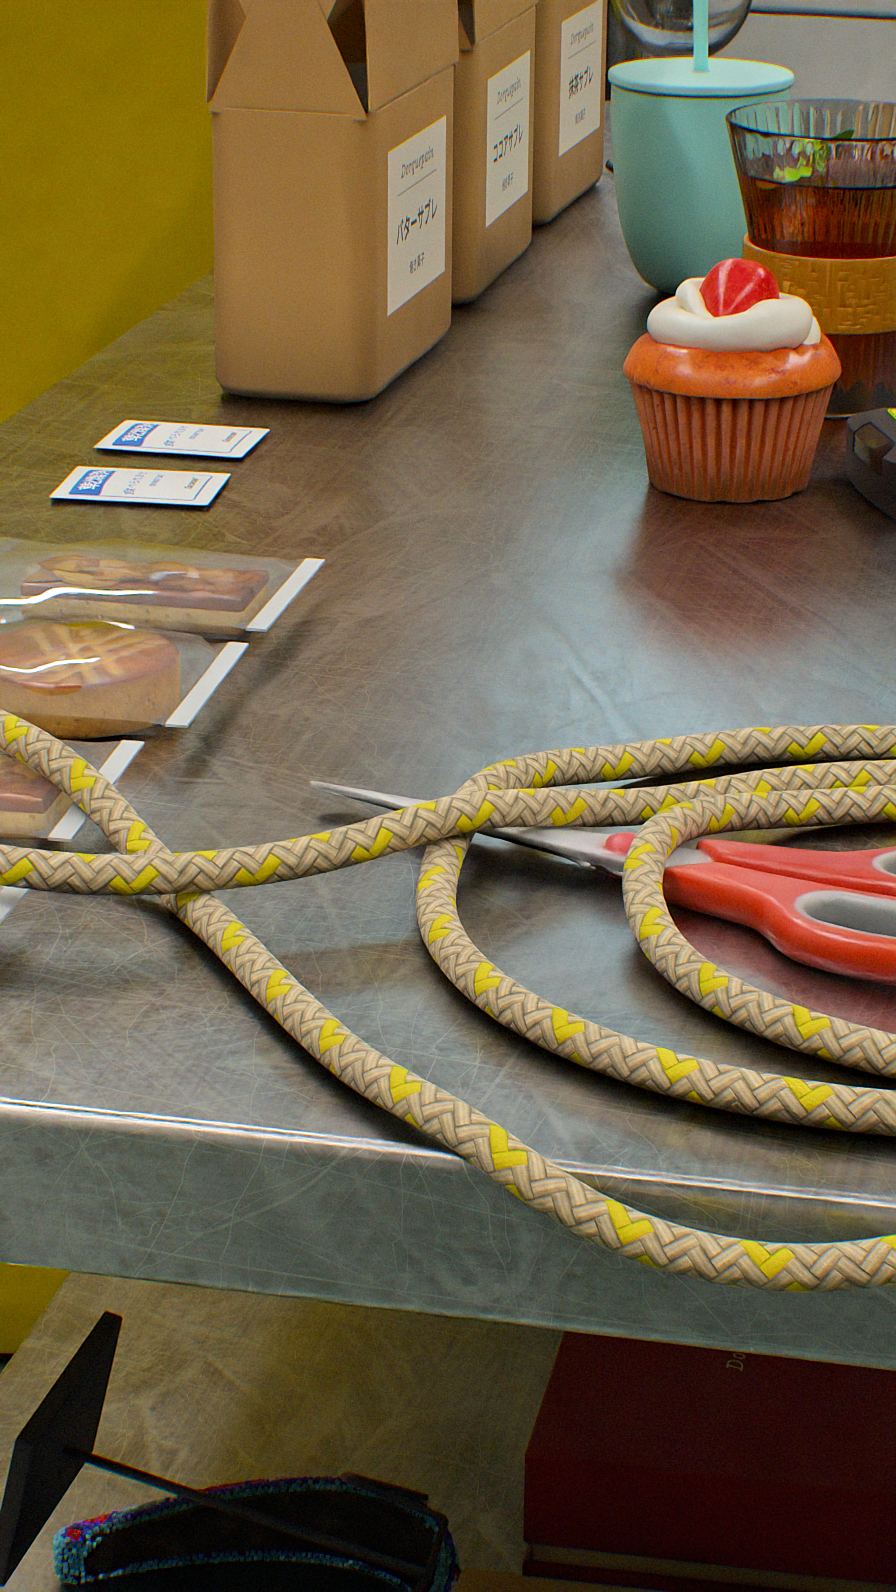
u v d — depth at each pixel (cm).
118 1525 118.9
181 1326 135.8
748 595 109.0
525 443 125.9
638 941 81.7
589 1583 106.8
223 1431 128.6
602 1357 119.6
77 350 206.5
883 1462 113.5
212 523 116.0
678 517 117.1
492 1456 127.1
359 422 128.5
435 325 138.2
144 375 134.8
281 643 104.2
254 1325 135.9
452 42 136.6
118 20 199.8
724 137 143.8
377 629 105.5
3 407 208.0
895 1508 111.8
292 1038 77.9
